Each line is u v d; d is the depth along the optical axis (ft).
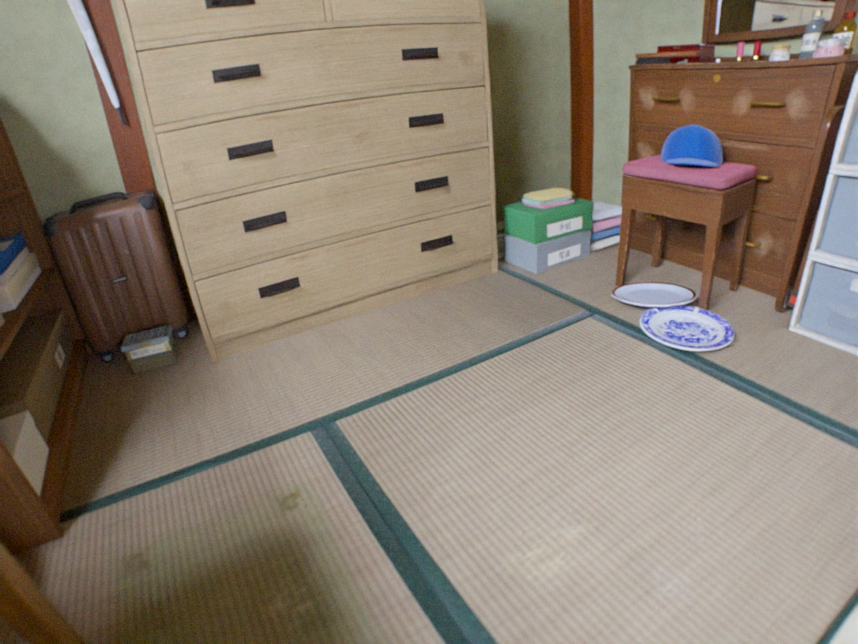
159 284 4.661
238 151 3.958
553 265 5.856
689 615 1.956
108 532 2.698
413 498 2.853
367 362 4.313
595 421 3.297
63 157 4.355
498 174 7.159
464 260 5.597
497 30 6.255
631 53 6.315
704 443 2.943
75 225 4.062
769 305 4.486
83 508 2.886
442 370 4.082
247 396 3.990
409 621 2.126
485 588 2.254
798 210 4.120
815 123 3.757
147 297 4.641
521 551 2.429
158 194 4.979
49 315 4.424
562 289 5.289
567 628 2.003
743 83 4.189
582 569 2.276
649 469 2.822
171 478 3.131
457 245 5.472
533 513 2.651
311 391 3.981
